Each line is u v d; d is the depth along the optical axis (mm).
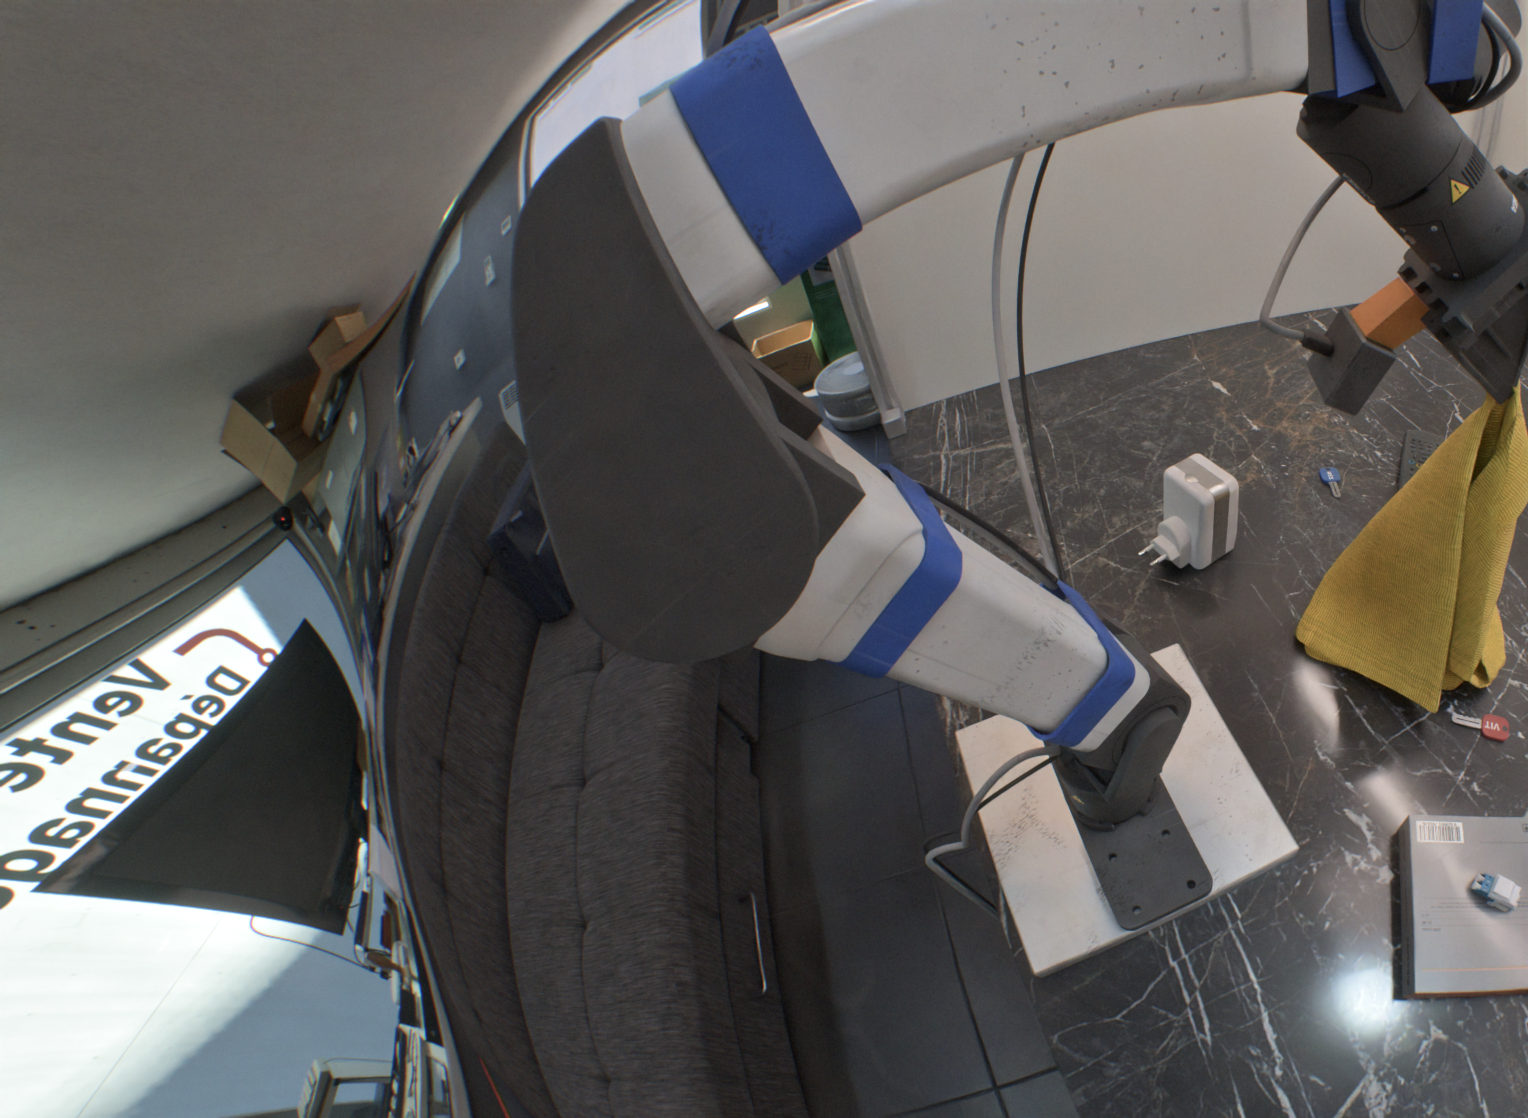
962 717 492
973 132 116
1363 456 734
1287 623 566
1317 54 149
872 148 102
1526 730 497
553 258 53
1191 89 141
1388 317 291
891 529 163
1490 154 876
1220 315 932
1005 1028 917
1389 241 967
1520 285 270
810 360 2233
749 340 2248
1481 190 229
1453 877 389
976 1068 865
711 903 726
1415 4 147
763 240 93
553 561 880
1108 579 595
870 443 1994
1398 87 169
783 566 127
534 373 61
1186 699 353
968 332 758
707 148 72
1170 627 560
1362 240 943
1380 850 431
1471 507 391
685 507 101
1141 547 624
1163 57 130
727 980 684
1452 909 374
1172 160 716
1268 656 542
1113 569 604
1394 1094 320
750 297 99
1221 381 837
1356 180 233
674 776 771
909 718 1313
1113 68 125
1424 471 421
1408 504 438
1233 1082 327
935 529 192
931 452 726
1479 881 377
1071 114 128
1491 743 489
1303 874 420
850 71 87
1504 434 364
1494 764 476
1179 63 134
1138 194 731
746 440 105
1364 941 388
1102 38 118
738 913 806
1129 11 116
